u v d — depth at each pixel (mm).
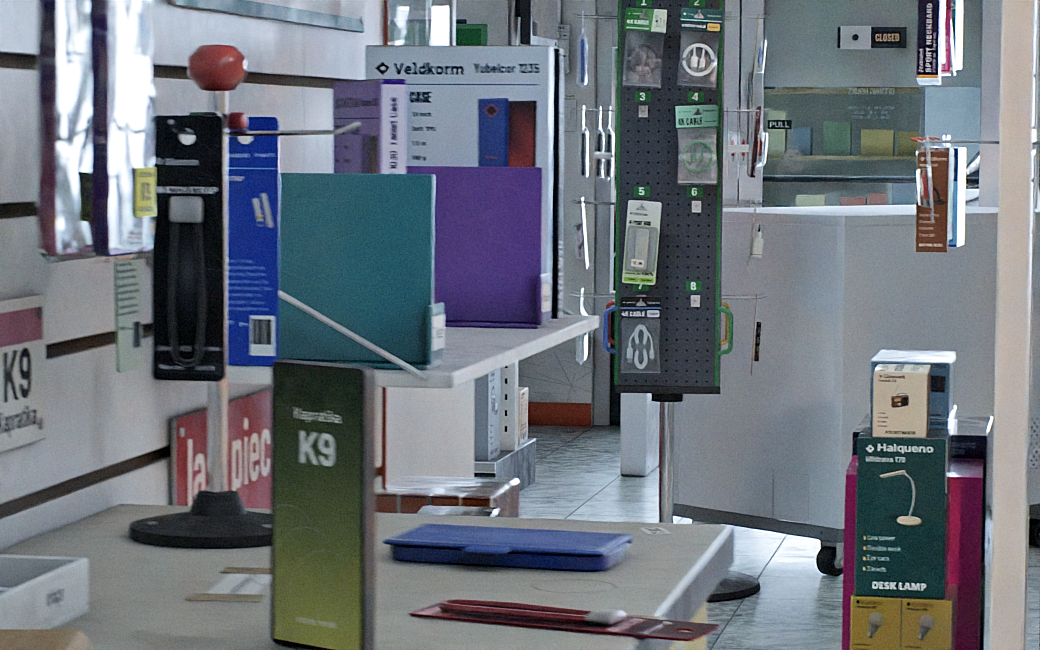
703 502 7355
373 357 2127
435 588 1670
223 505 1863
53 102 1616
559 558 1739
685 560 1786
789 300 7079
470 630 1531
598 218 10591
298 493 1464
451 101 2627
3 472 1827
